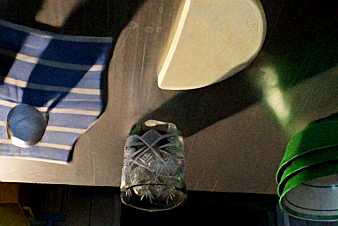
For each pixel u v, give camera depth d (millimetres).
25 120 565
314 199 656
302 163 573
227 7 443
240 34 472
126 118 622
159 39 501
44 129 590
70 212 2681
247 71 544
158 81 542
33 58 523
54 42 501
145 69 541
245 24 461
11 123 569
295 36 497
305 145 582
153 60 528
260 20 456
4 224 2408
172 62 506
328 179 657
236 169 737
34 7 464
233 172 745
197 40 479
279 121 628
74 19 477
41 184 2540
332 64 534
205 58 501
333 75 550
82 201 2723
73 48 509
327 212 655
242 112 611
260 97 584
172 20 478
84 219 2668
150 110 607
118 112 610
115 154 698
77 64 529
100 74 544
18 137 566
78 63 528
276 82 560
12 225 2407
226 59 503
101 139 664
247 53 495
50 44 503
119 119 623
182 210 2979
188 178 761
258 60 528
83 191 2754
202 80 531
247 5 441
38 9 466
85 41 500
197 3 439
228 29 466
